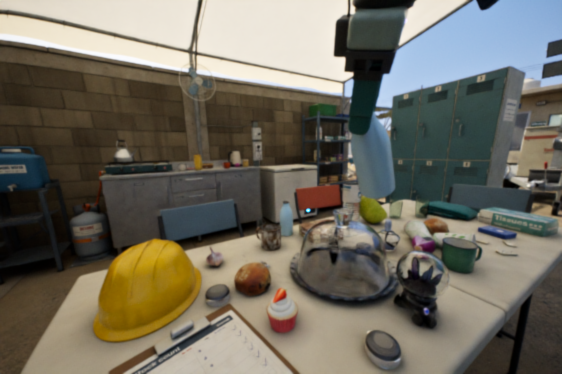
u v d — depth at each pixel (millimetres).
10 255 2185
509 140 2383
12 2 2017
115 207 2219
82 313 526
